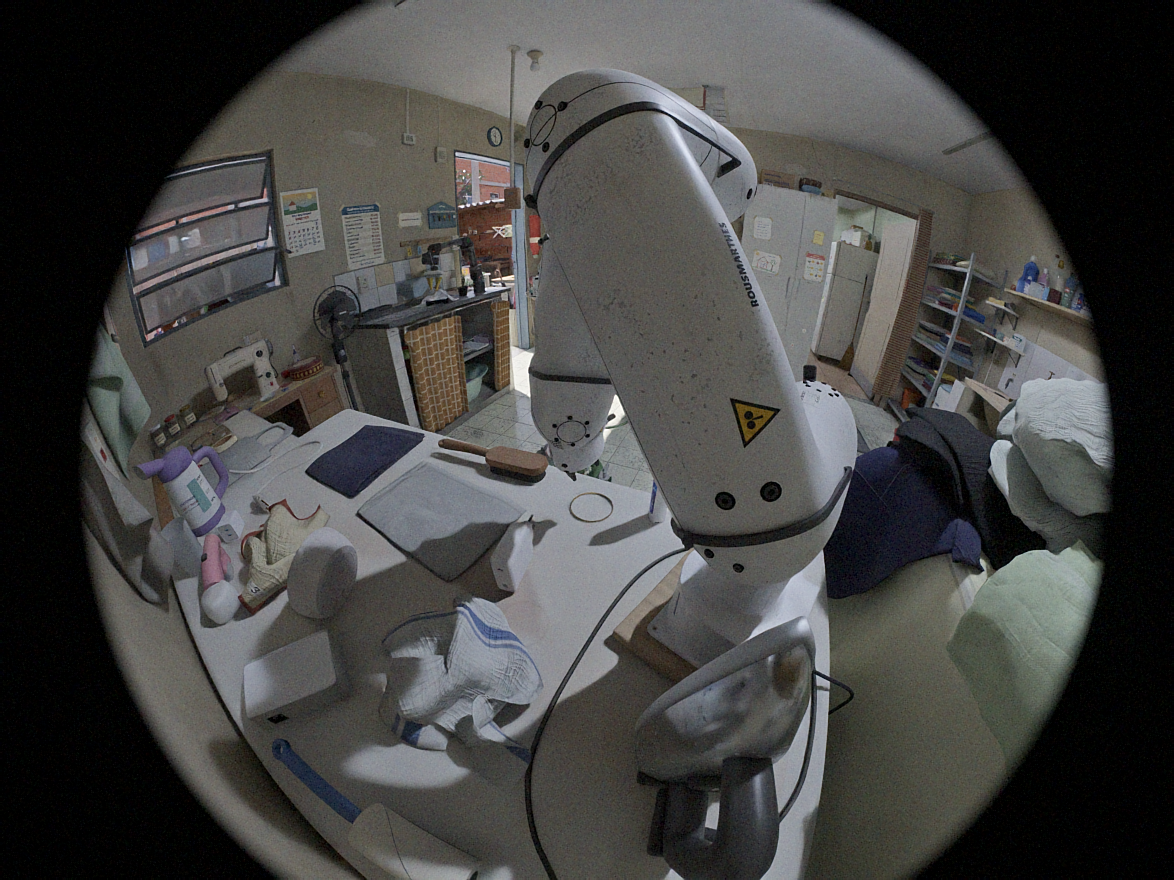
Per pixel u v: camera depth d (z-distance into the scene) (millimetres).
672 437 130
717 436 118
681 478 137
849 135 1599
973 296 1765
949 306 1820
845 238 3892
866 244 3156
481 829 194
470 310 2619
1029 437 206
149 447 788
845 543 531
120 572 167
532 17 801
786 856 160
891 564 376
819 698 288
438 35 815
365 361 1835
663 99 94
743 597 270
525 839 191
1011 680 99
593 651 354
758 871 81
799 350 2817
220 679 235
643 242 103
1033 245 887
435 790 217
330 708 259
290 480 572
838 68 824
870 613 437
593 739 274
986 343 1582
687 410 120
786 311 2682
